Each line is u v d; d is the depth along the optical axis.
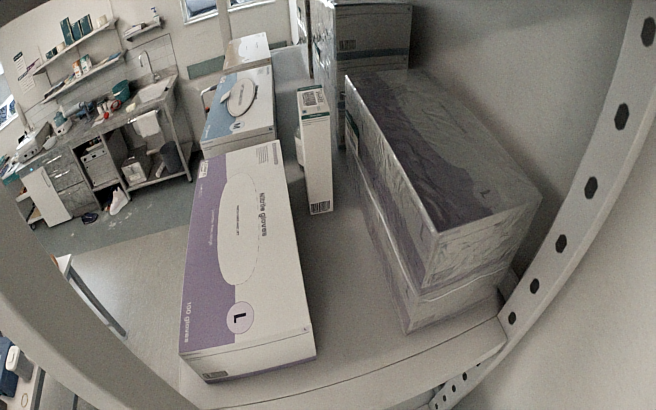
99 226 2.562
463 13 0.297
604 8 0.117
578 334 0.190
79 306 0.099
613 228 0.148
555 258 0.181
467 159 0.224
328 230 0.360
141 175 2.703
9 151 2.171
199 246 0.265
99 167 2.454
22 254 0.065
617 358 0.139
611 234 0.151
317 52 0.503
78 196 2.491
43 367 0.079
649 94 0.080
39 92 2.056
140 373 0.141
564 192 0.202
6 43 1.490
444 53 0.362
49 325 0.075
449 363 0.245
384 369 0.248
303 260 0.333
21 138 2.132
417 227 0.203
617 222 0.144
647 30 0.069
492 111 0.290
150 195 2.836
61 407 1.304
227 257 0.256
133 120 2.241
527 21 0.203
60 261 1.228
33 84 1.957
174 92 2.809
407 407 0.494
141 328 1.834
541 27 0.188
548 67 0.193
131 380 0.129
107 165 2.480
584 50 0.149
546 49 0.190
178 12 2.329
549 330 0.232
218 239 0.270
